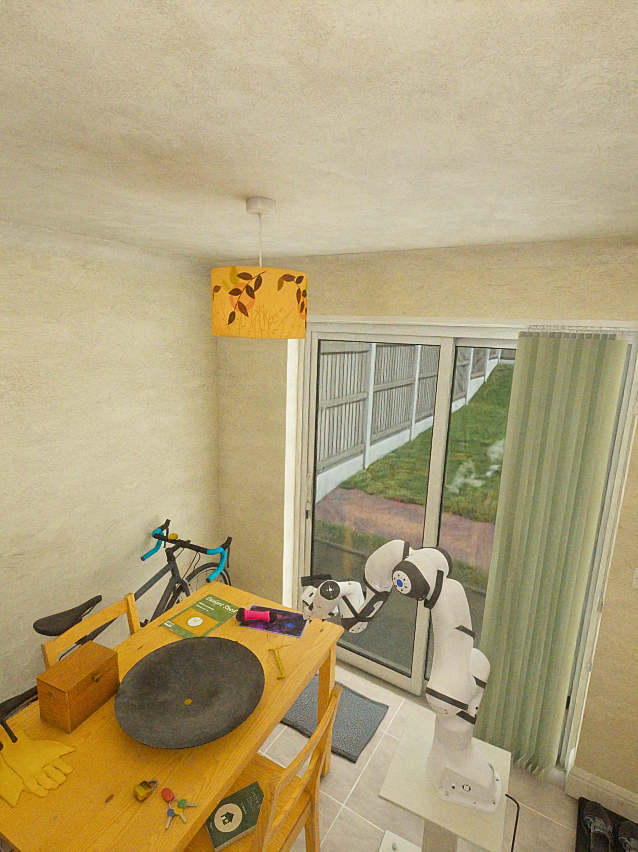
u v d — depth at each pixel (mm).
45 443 1984
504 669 2116
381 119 769
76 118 806
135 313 2269
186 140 886
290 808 1335
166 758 1360
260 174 1069
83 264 2016
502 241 1735
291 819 1478
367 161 962
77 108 768
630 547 1782
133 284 2238
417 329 2219
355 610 1573
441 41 557
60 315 1963
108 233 1855
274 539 2774
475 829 1257
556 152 880
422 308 2069
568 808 1988
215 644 1758
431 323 2166
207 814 1286
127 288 2213
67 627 1711
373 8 504
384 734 2321
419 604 2460
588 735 1978
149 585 2173
